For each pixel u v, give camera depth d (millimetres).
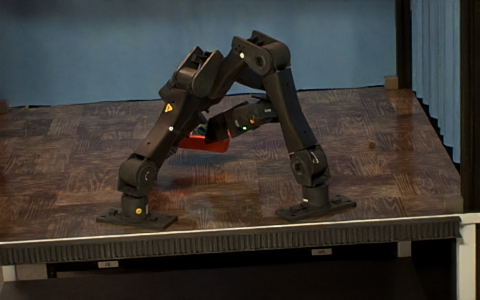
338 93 4166
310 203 3182
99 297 4164
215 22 4149
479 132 3078
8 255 3112
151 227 3154
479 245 4771
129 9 4138
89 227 3189
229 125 3482
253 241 3114
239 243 3117
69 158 3699
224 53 4184
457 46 3389
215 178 3473
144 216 3187
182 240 3108
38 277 4930
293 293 4111
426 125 3804
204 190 3391
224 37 4170
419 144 3645
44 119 4074
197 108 3355
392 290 4092
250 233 3106
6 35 4154
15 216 3288
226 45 4179
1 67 4177
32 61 4185
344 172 3462
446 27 3521
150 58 4177
